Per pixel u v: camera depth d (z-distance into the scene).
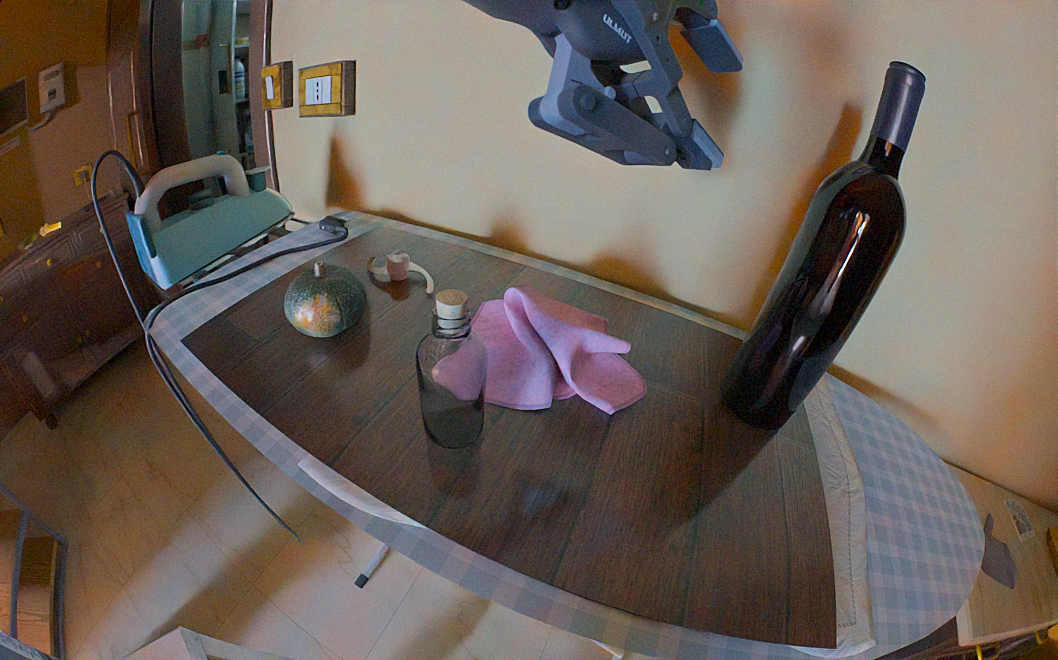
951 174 0.198
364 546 0.874
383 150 0.465
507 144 0.403
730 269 0.388
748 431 0.261
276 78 0.415
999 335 0.233
